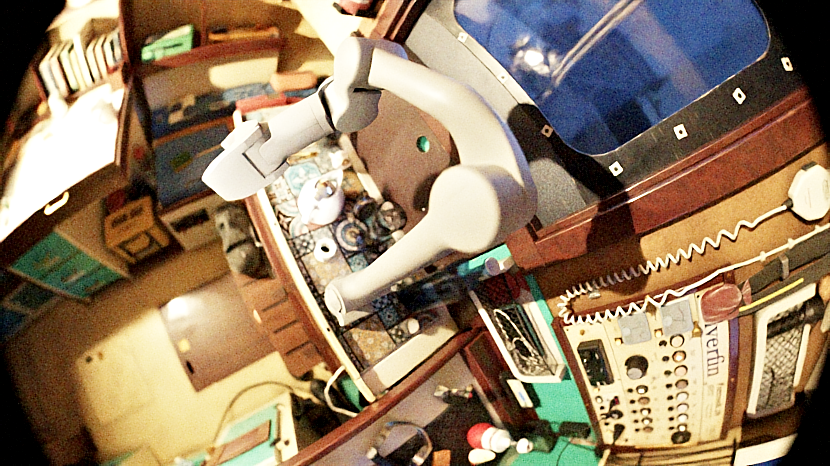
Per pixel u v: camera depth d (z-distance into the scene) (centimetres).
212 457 40.7
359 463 40.0
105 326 59.8
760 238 11.4
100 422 35.8
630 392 32.4
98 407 39.1
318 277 55.3
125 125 40.7
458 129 19.0
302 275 53.9
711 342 19.0
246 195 32.6
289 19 89.7
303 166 62.8
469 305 61.2
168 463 52.7
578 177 35.7
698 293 20.8
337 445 37.4
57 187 19.8
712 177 15.6
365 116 30.5
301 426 70.5
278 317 72.1
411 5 38.1
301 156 63.5
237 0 62.2
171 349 80.9
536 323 48.3
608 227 30.5
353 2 39.5
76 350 41.2
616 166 29.9
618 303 33.1
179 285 94.0
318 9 59.0
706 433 17.2
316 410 108.4
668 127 21.0
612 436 34.6
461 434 52.9
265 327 68.8
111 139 34.6
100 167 30.6
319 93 28.6
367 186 70.8
